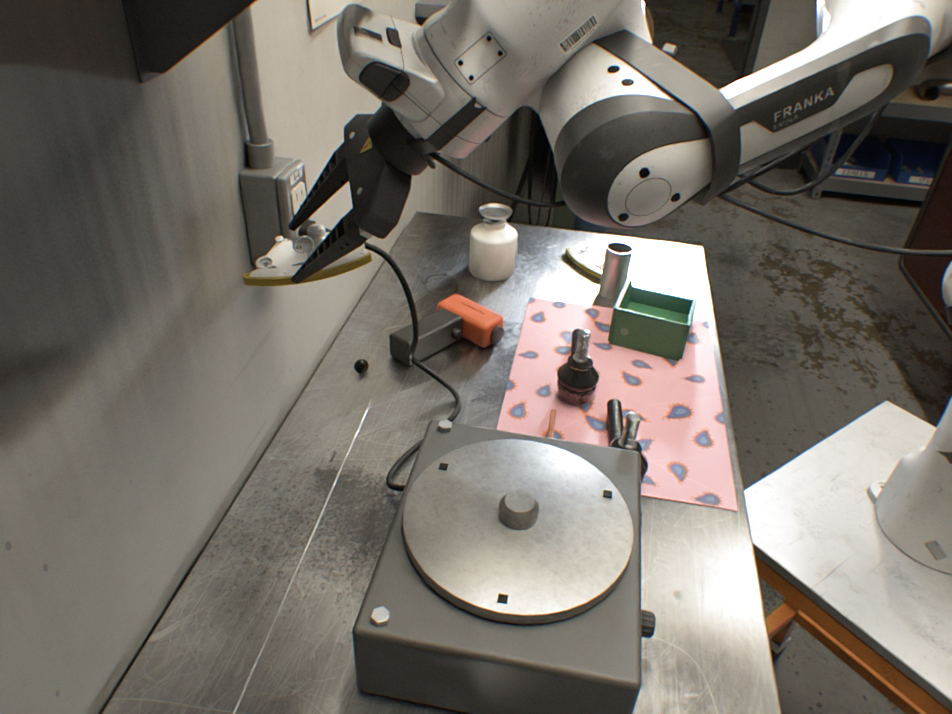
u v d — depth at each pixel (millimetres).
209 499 747
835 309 2866
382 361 976
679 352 1000
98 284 524
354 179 565
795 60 468
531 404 914
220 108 657
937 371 2543
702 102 458
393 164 546
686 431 885
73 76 469
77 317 507
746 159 493
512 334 1046
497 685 551
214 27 515
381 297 1113
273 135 772
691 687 613
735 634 657
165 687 590
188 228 632
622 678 525
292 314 897
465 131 515
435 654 542
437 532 609
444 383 912
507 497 621
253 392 816
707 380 975
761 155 495
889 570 898
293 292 890
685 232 3391
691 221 3498
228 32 651
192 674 601
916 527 907
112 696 620
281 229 735
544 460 687
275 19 738
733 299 2892
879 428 1126
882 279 3098
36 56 437
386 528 738
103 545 576
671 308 1110
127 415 583
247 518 740
